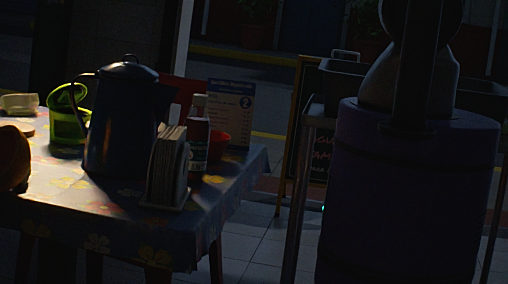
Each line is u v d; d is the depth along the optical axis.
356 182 1.282
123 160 1.299
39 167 1.287
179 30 3.923
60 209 1.098
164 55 3.861
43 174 1.249
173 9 3.837
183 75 4.143
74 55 3.993
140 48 3.951
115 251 1.089
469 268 1.312
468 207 1.270
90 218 1.094
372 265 1.263
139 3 3.933
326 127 1.955
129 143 1.302
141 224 1.087
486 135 1.268
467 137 1.243
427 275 1.256
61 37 3.930
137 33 3.946
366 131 1.270
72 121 1.473
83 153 1.341
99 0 3.954
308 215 3.840
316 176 3.758
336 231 1.315
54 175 1.255
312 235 3.526
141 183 1.295
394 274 1.252
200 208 1.205
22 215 1.105
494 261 3.444
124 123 1.298
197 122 1.336
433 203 1.242
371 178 1.263
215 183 1.368
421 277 1.253
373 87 1.323
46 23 3.651
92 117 1.323
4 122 1.532
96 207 1.125
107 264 2.795
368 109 1.312
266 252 3.209
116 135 1.297
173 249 1.081
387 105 1.304
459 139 1.238
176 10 3.836
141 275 2.747
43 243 1.447
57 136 1.491
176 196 1.166
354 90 1.976
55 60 3.857
